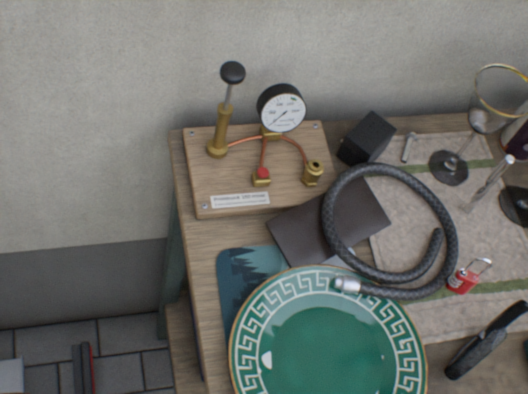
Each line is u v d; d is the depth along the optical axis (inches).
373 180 43.01
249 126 42.78
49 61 37.12
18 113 40.33
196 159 40.93
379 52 41.86
